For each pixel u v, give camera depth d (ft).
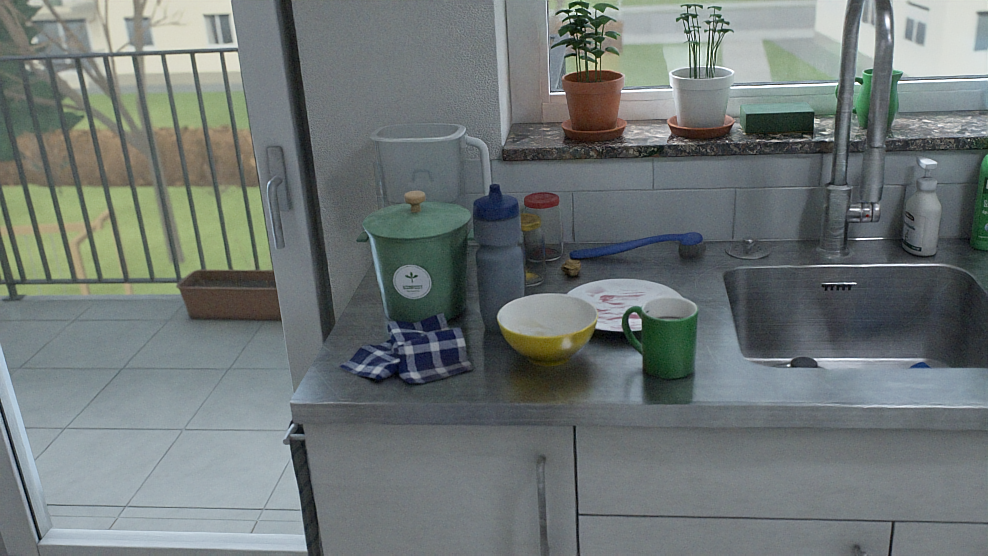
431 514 4.842
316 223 6.619
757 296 5.743
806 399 4.302
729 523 4.669
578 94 5.902
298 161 6.243
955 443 4.366
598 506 4.713
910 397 4.267
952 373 4.435
